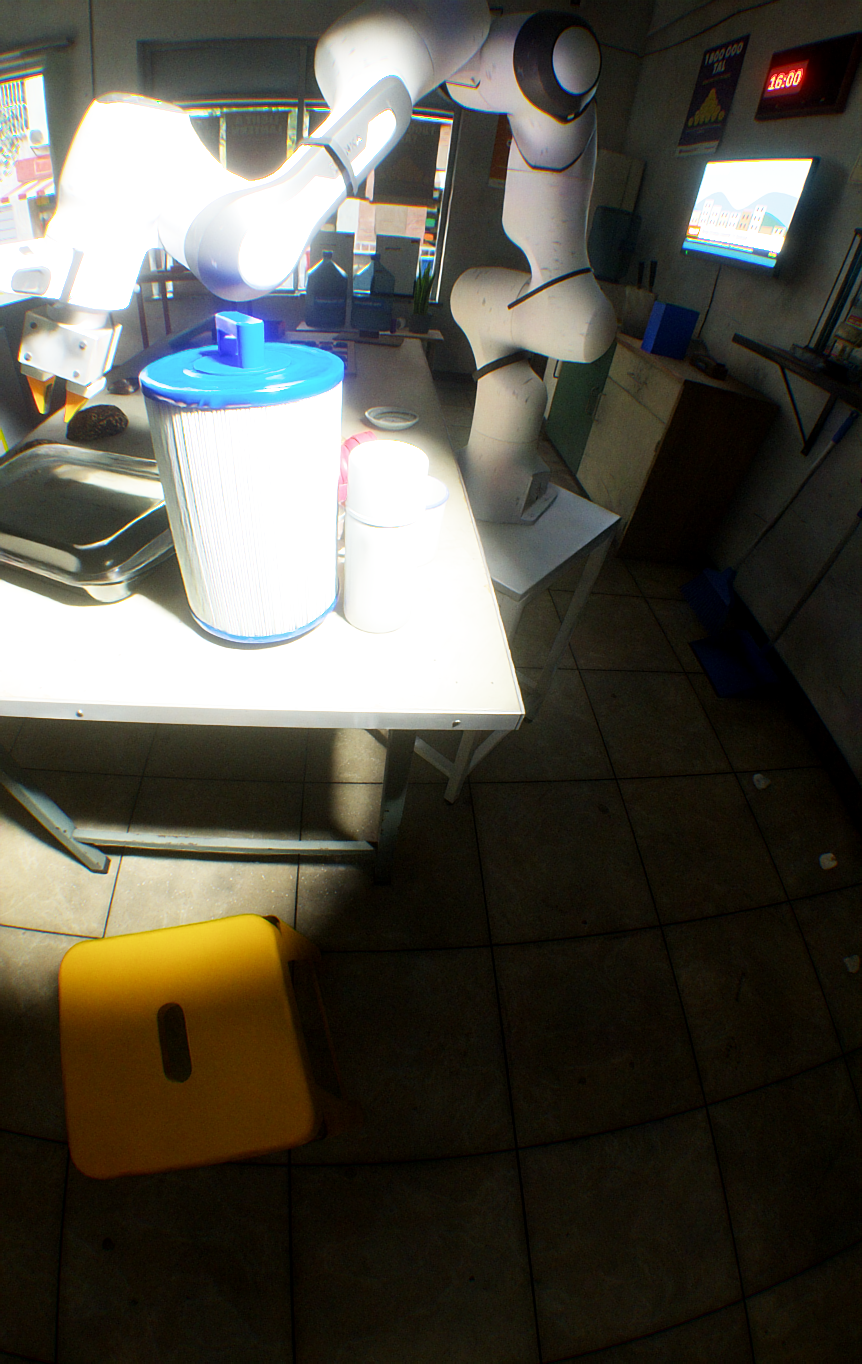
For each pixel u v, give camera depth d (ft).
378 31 0.873
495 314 2.045
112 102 0.728
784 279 4.578
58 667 1.377
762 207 4.186
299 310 10.038
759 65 3.777
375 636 1.620
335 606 1.697
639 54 6.022
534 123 1.328
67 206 0.882
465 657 1.602
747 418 5.171
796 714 5.019
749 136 4.411
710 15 4.155
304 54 6.184
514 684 1.549
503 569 2.448
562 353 2.040
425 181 8.422
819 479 4.610
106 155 0.803
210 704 1.362
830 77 2.884
